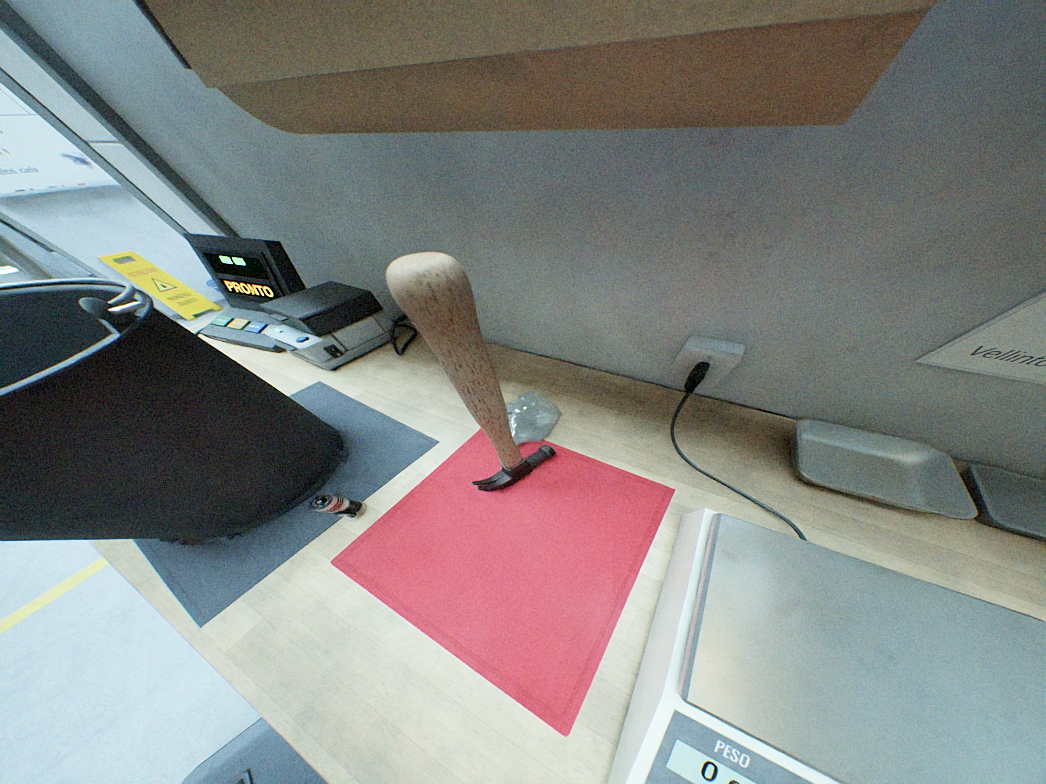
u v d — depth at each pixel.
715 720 0.182
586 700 0.234
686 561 0.259
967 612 0.205
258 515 0.324
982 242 0.213
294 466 0.328
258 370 0.559
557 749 0.216
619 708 0.231
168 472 0.226
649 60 0.135
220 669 0.253
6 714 0.811
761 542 0.241
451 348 0.133
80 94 0.441
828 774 0.157
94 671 0.871
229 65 0.207
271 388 0.325
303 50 0.180
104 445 0.189
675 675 0.197
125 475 0.206
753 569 0.227
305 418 0.356
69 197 1.796
